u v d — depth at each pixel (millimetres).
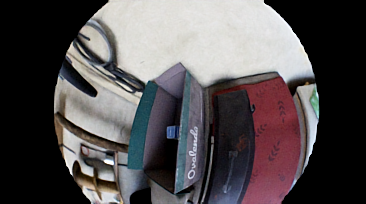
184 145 237
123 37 173
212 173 215
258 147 197
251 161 156
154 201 202
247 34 136
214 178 188
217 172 195
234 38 181
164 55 317
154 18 131
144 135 347
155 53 303
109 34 112
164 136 447
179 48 280
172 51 296
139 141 318
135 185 547
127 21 100
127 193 377
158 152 382
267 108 221
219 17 116
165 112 496
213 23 148
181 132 239
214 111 341
